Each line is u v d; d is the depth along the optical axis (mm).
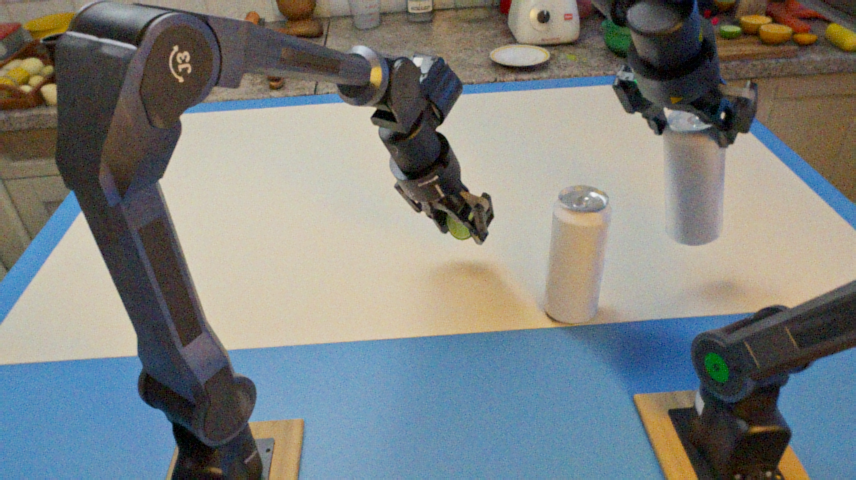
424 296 824
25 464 641
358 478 610
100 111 371
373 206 1011
